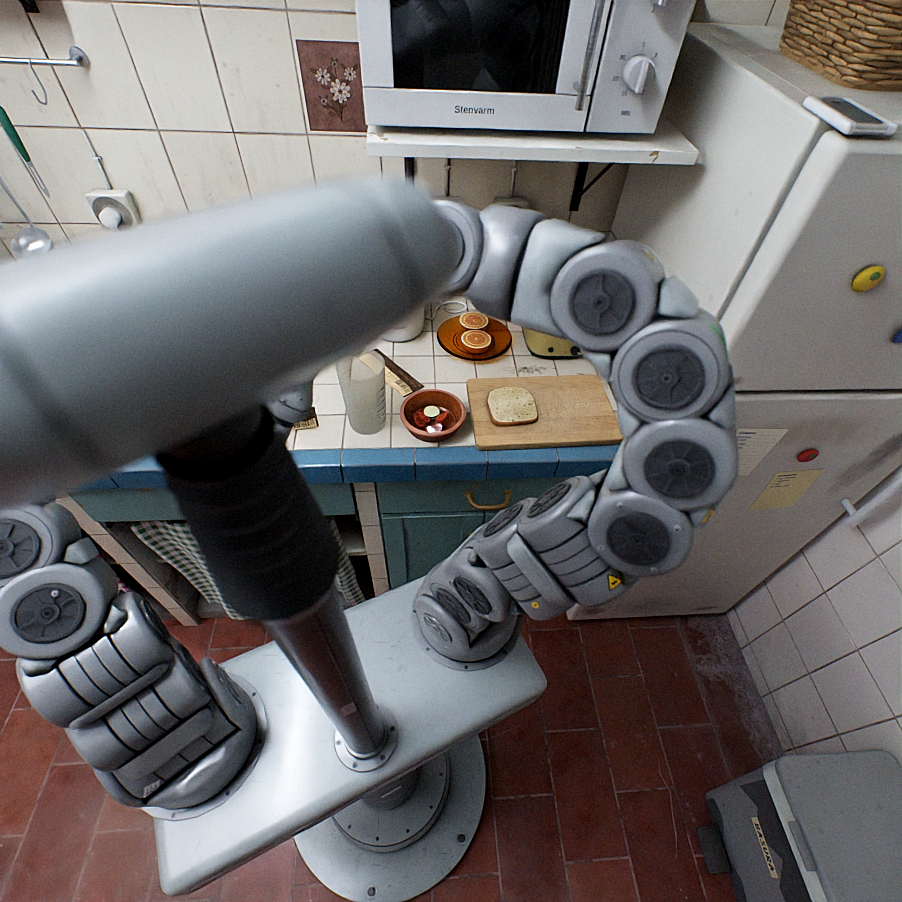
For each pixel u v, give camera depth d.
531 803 1.394
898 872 0.971
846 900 0.941
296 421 0.576
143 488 1.048
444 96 0.728
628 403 0.396
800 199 0.630
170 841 0.634
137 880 1.252
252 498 0.211
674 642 1.703
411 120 0.749
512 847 1.330
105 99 1.001
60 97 0.993
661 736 1.517
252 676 0.763
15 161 1.074
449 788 1.367
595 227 1.276
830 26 0.705
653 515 0.422
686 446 0.388
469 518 1.228
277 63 0.975
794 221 0.642
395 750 0.710
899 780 1.071
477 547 0.560
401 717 0.737
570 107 0.750
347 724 0.537
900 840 1.004
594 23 0.642
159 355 0.073
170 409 0.075
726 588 1.558
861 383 0.872
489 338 1.233
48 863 1.265
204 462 0.194
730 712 1.570
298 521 0.242
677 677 1.630
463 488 1.126
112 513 1.111
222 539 0.228
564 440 1.056
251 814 0.655
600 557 0.463
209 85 0.994
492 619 0.618
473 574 0.582
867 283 0.696
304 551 0.262
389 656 0.791
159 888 1.245
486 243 0.399
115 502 1.080
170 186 1.134
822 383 0.866
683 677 1.630
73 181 1.112
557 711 1.547
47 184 1.114
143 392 0.072
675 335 0.362
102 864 1.268
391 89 0.718
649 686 1.607
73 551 0.515
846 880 0.960
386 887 1.231
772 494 1.139
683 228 0.906
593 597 0.491
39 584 0.491
